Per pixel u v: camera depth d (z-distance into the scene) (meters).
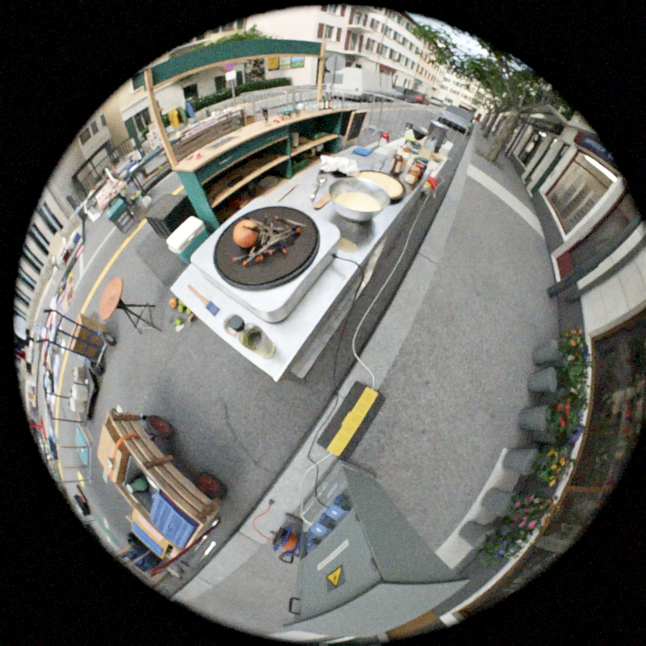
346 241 0.766
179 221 1.585
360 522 0.449
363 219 0.737
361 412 1.223
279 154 1.708
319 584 0.235
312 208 0.820
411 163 1.335
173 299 1.445
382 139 2.502
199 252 0.586
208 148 1.021
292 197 0.841
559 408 0.832
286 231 0.574
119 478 0.462
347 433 1.173
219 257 0.563
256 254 0.543
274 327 0.630
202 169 1.000
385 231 0.748
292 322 0.640
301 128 1.813
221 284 0.554
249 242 0.538
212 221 1.555
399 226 1.267
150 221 1.484
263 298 0.548
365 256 0.676
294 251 0.586
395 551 0.297
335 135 2.020
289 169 1.877
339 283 0.699
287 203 0.824
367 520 0.469
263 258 0.571
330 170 0.936
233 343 0.601
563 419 0.791
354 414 1.216
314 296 0.676
